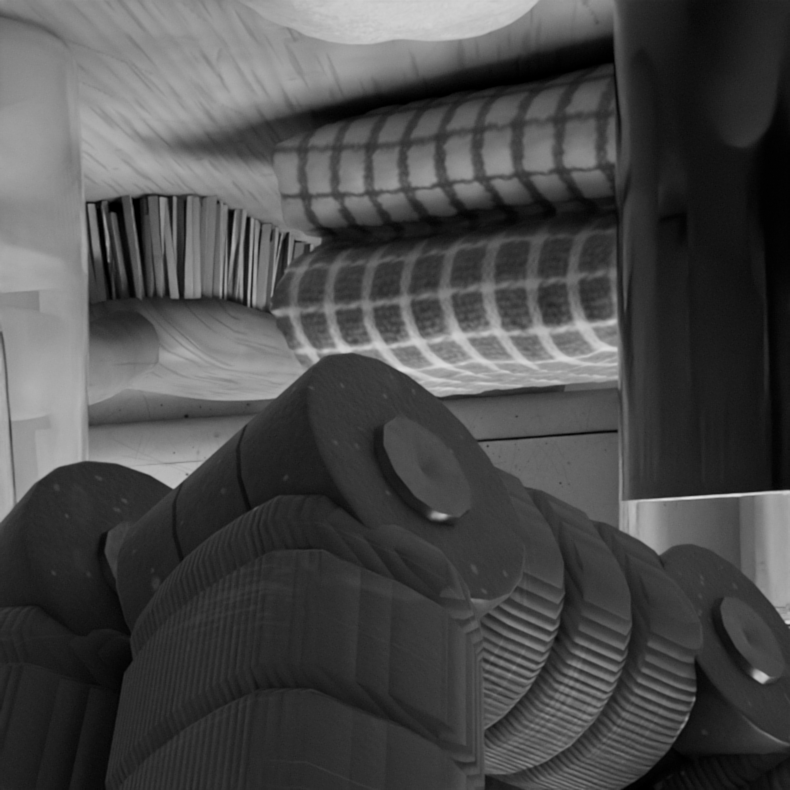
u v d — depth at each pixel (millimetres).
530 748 108
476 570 99
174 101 472
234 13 395
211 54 428
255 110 489
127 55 424
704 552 119
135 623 103
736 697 112
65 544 110
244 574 92
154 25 400
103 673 106
